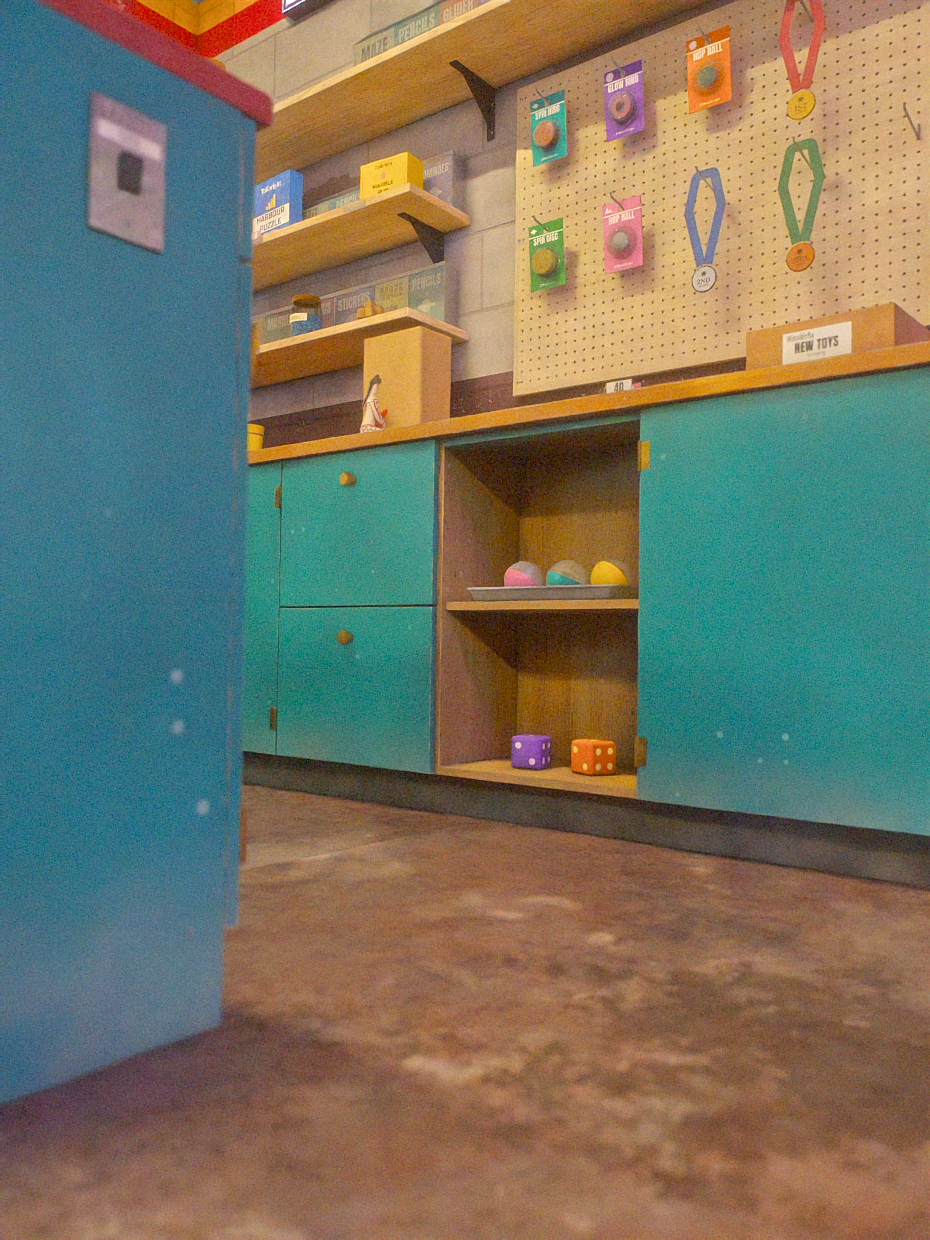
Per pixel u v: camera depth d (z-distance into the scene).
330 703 2.347
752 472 1.725
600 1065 0.899
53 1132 0.763
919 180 1.854
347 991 1.077
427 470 2.184
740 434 1.741
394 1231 0.642
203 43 3.271
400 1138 0.762
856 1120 0.801
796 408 1.681
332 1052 0.918
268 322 2.934
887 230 1.887
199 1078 0.860
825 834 1.691
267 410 3.010
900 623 1.566
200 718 0.960
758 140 2.052
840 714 1.619
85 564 0.866
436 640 2.178
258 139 2.781
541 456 2.375
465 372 2.539
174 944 0.935
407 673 2.200
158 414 0.925
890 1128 0.788
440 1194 0.686
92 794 0.870
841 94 1.949
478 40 2.307
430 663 2.161
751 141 2.061
